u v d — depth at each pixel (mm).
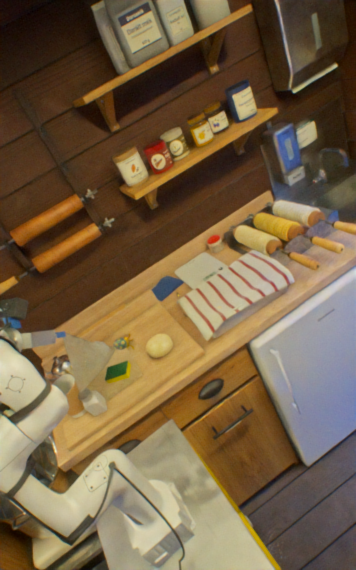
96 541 1298
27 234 1213
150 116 1327
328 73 1547
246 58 1384
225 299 1218
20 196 1260
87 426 1078
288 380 1185
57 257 1283
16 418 586
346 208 1665
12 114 1158
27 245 1333
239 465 1408
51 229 1344
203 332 1117
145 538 758
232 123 1389
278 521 1480
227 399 1233
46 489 642
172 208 1504
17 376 577
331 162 1728
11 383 572
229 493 1456
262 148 1552
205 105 1392
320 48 1348
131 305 1388
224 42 1329
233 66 1376
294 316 1157
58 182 1291
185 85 1334
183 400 1146
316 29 1312
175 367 1111
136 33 1059
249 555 722
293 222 1317
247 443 1372
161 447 1004
